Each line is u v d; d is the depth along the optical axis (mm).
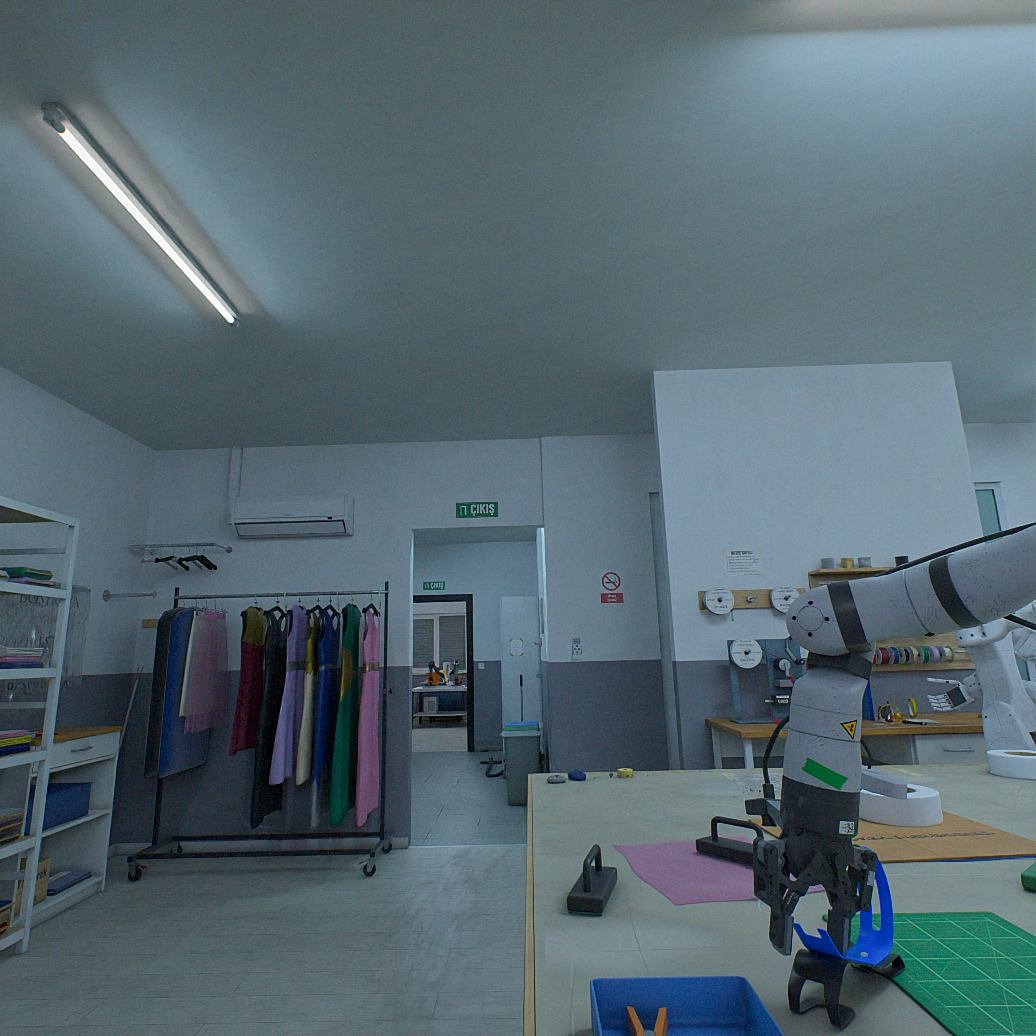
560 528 4798
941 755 2820
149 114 1967
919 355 3735
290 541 4854
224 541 4865
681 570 3591
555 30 1736
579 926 843
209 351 3465
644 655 4586
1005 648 2448
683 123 2052
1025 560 569
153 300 2968
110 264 2694
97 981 2632
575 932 825
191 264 2667
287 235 2541
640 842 1210
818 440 3735
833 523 3629
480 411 4410
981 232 2634
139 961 2801
